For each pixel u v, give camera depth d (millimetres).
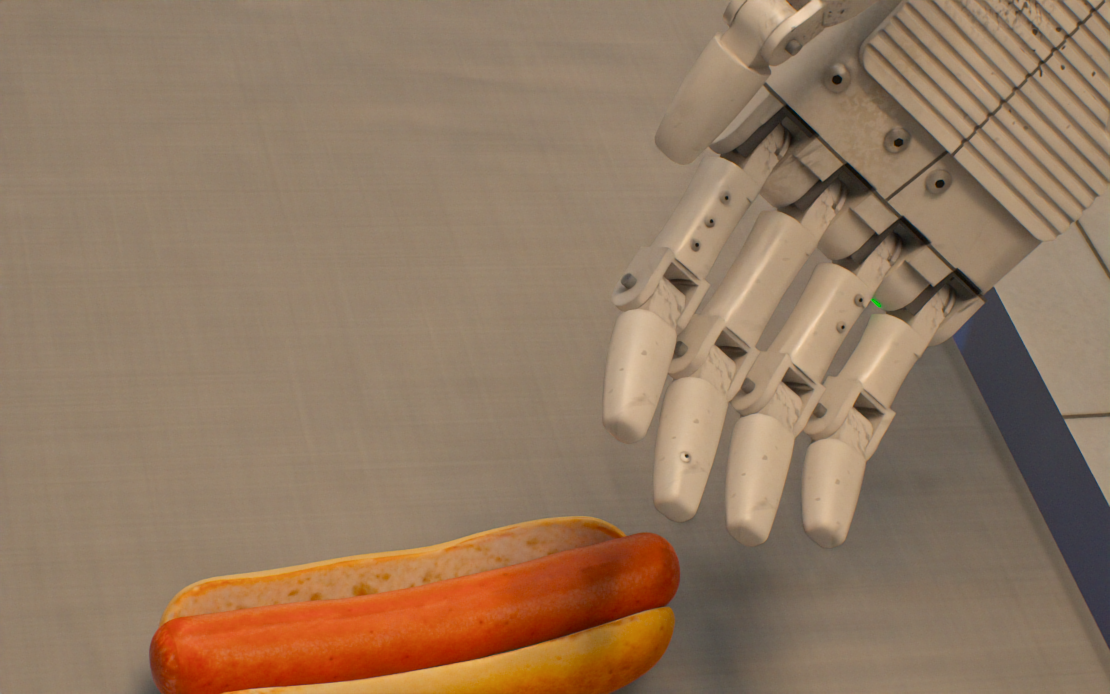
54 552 689
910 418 786
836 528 625
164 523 703
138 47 852
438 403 755
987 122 625
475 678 644
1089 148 634
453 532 719
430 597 650
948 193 634
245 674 629
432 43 881
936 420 787
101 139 815
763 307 627
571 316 793
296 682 637
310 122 839
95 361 743
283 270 785
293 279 783
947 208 636
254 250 790
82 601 679
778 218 631
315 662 636
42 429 721
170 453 722
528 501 733
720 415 615
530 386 767
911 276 646
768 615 717
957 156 626
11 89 825
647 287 610
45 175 798
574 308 796
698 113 585
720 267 822
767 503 615
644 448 756
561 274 806
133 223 789
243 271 782
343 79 858
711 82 582
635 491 743
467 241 810
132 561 691
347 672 642
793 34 576
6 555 685
